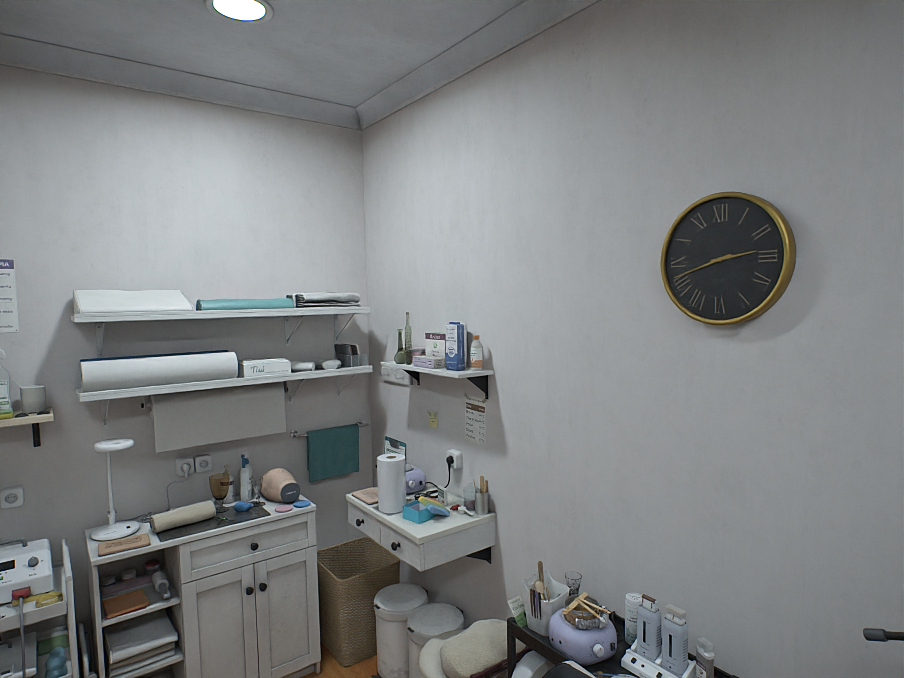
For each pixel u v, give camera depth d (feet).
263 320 9.477
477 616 8.418
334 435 10.018
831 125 4.360
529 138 6.973
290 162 9.631
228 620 8.109
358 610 9.216
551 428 6.961
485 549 8.032
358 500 8.527
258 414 8.996
